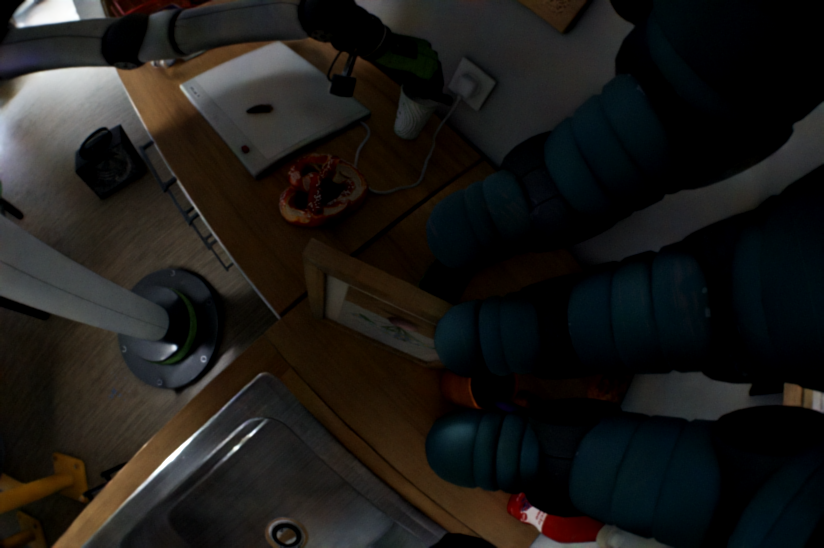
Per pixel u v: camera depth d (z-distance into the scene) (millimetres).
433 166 569
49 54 145
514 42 390
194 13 231
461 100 558
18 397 702
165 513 395
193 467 327
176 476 314
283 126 486
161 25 224
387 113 580
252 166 451
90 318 550
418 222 525
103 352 976
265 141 468
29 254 304
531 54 387
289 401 392
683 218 373
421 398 446
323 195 492
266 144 467
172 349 979
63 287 420
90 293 525
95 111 1198
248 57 513
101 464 824
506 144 562
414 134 556
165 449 322
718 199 302
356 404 420
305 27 265
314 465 523
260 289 426
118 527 249
